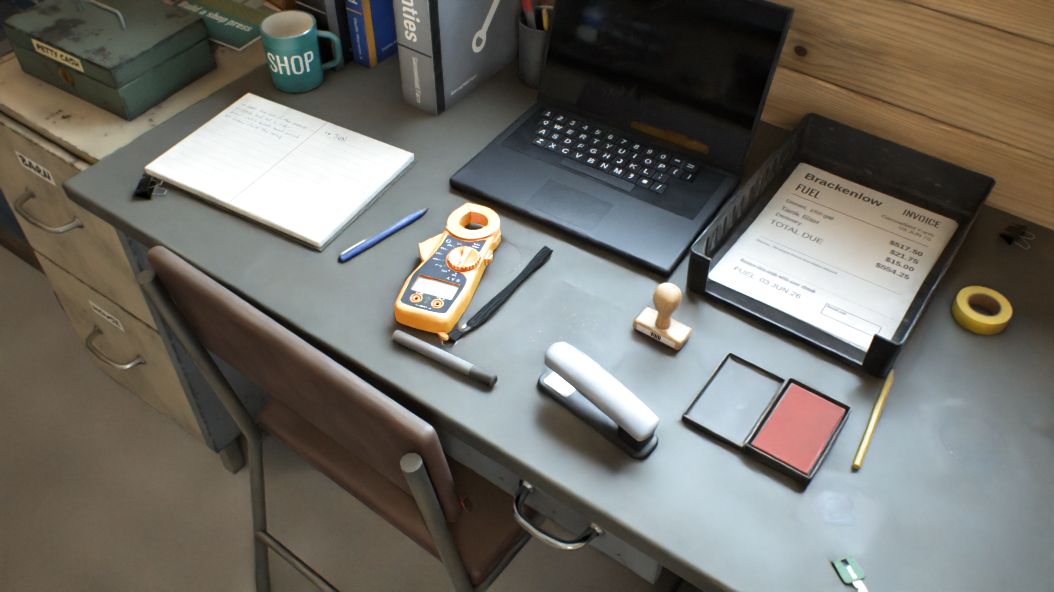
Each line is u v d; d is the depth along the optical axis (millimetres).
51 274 1738
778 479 927
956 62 1142
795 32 1246
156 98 1418
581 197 1206
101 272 1556
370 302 1093
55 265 1688
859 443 958
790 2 1225
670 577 1658
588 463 938
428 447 887
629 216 1181
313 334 1058
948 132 1203
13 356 2006
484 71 1412
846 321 1070
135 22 1421
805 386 992
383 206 1215
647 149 1278
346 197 1207
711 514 898
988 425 976
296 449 1321
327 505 1755
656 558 887
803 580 851
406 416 893
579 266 1139
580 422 974
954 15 1111
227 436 1727
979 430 971
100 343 1823
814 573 856
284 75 1371
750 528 888
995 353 1046
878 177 1254
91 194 1227
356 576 1654
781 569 859
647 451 940
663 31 1222
